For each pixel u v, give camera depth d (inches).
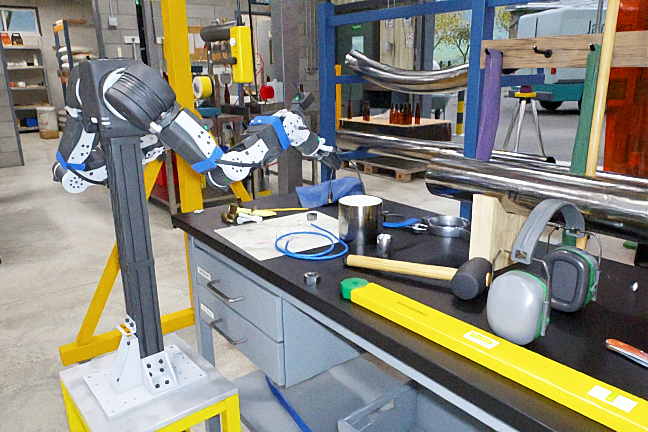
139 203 45.36
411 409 57.17
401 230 53.05
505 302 29.99
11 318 103.58
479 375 28.00
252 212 54.61
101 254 139.06
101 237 153.33
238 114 171.90
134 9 291.48
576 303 33.90
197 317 62.79
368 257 42.64
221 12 322.77
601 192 34.37
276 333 46.93
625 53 52.89
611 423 23.65
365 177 231.12
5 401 77.41
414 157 91.26
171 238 151.39
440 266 43.34
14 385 81.34
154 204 190.26
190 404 46.46
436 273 39.03
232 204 56.09
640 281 39.72
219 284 55.54
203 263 58.14
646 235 32.36
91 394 48.13
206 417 47.23
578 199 35.33
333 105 96.91
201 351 63.91
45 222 169.62
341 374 69.21
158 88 37.04
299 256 45.60
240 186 88.73
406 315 33.04
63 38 435.38
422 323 32.00
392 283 40.09
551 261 34.78
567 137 347.79
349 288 37.29
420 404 57.20
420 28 299.24
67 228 162.71
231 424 49.23
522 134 366.46
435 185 45.42
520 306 29.39
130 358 47.53
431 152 87.51
